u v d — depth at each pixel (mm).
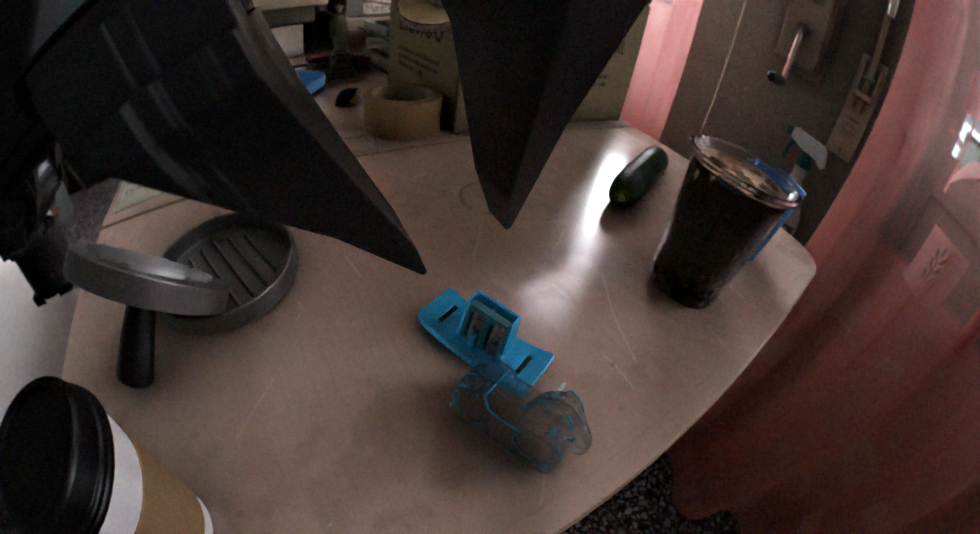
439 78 450
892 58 301
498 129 80
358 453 169
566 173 422
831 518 406
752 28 528
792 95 516
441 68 438
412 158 401
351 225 64
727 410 696
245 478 144
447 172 386
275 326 217
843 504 399
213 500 129
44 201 146
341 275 259
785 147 523
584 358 233
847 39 366
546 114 67
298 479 151
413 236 301
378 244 75
